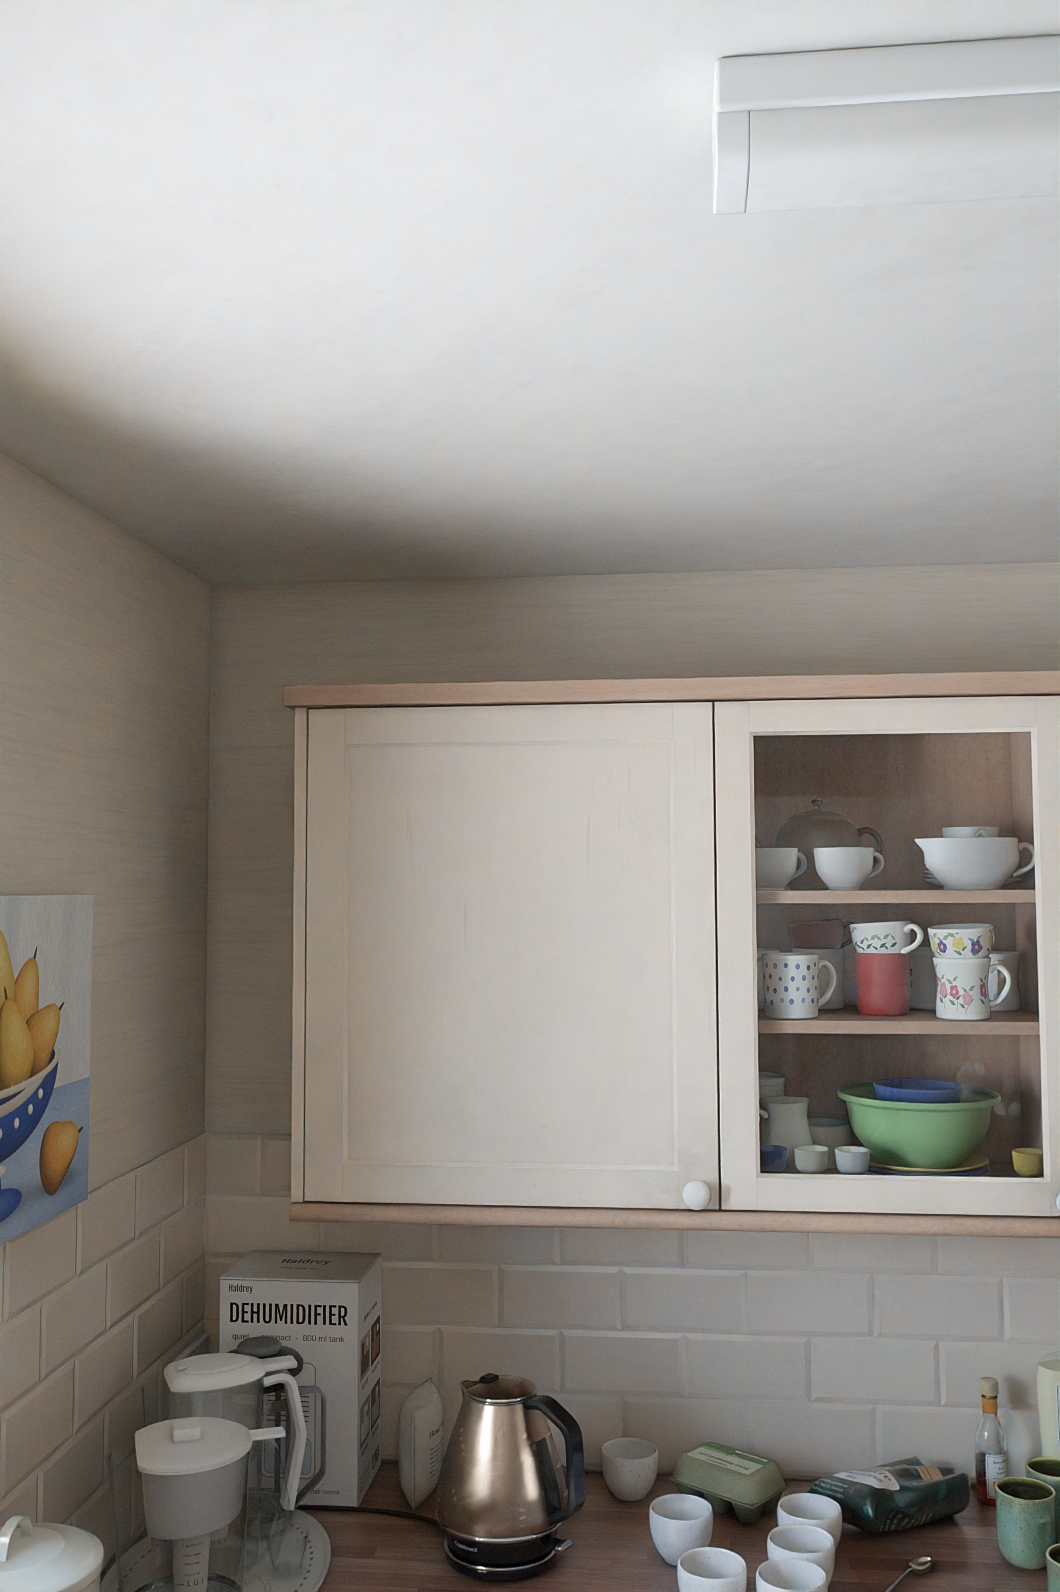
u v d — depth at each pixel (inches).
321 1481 84.07
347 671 94.75
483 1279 90.57
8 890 66.78
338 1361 84.47
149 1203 82.99
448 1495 75.81
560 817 80.05
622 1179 78.02
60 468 69.29
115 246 45.39
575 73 35.86
